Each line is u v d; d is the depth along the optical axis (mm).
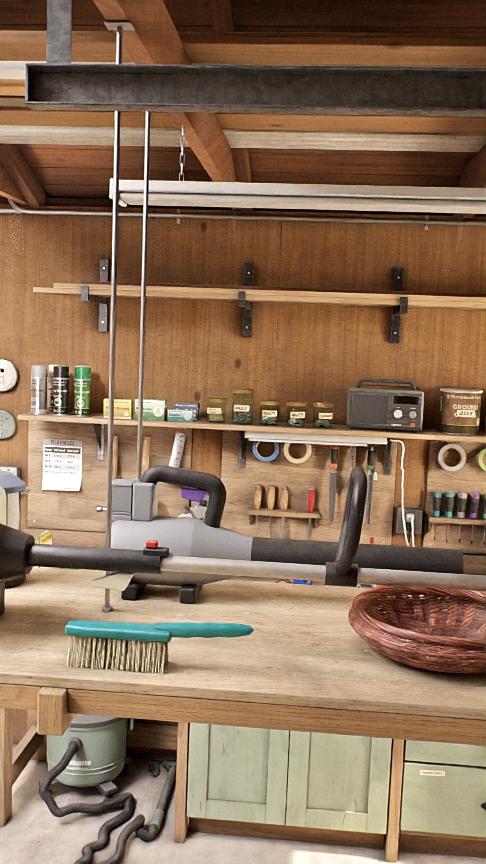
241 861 3049
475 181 2941
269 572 1375
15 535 1405
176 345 3585
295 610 1599
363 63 2034
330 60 2022
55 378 3439
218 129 2646
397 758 3034
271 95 1186
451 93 1164
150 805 3389
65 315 3615
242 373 3572
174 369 3596
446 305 3172
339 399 3546
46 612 1533
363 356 3519
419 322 3483
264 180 3414
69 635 1422
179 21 2532
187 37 1943
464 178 3179
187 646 1392
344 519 1435
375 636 1448
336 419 3556
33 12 2536
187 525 1623
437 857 3118
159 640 1278
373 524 3577
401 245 3458
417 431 3374
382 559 1594
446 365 3492
